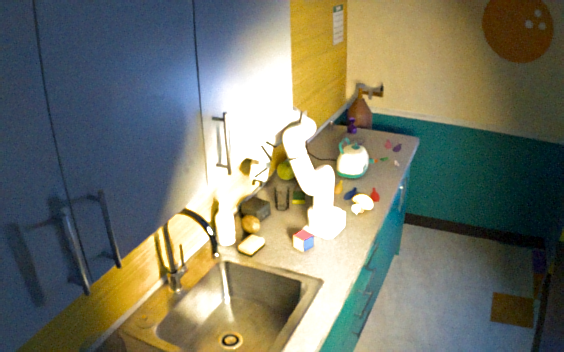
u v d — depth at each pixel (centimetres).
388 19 296.7
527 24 255.2
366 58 316.0
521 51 264.8
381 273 255.9
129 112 85.2
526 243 317.7
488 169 309.8
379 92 302.1
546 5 243.6
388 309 271.4
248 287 174.2
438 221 344.6
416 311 267.8
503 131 292.8
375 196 213.3
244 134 130.3
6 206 61.7
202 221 136.3
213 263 171.7
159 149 96.1
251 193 216.9
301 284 162.3
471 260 309.7
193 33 99.1
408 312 267.6
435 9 279.5
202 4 99.7
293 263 171.2
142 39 84.2
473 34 275.3
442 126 312.6
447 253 319.4
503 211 317.1
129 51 81.6
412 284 291.3
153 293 156.1
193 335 160.0
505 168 303.4
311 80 264.6
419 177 337.0
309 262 171.4
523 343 232.0
